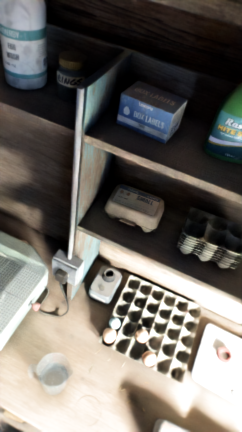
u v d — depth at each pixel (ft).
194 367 3.521
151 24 2.580
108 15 2.672
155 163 2.098
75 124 2.111
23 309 3.510
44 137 3.363
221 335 3.816
